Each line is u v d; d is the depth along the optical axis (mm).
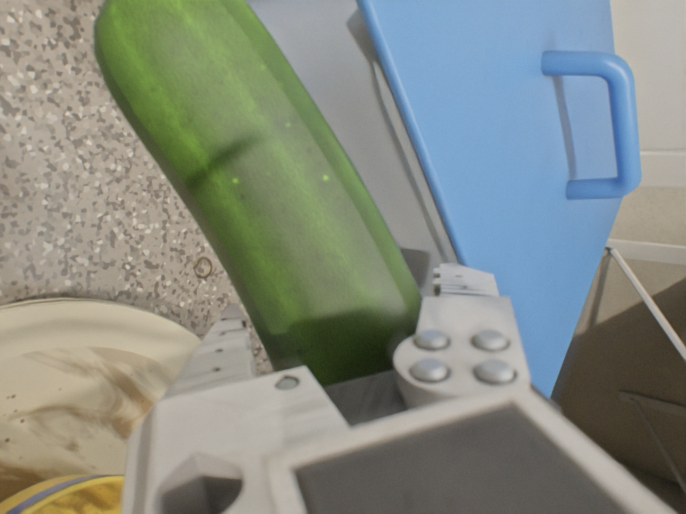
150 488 76
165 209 309
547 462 51
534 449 53
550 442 55
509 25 224
